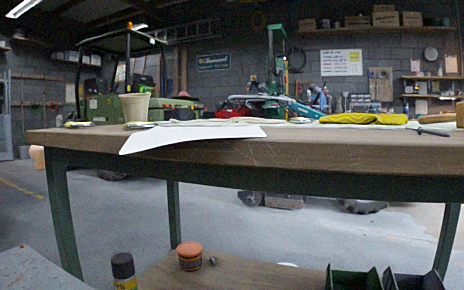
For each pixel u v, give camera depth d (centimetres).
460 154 19.9
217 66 485.8
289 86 435.2
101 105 317.4
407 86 342.0
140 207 209.6
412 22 319.6
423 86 344.8
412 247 125.9
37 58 464.5
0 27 376.5
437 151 20.9
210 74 493.7
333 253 131.9
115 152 37.7
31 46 447.4
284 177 30.6
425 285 59.7
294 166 27.0
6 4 369.9
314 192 29.3
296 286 74.8
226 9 469.5
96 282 103.4
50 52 493.6
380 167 23.4
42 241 134.4
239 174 33.0
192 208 211.1
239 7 459.3
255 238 156.4
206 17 487.9
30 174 304.6
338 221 175.6
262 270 85.4
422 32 332.0
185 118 87.0
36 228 150.7
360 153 24.1
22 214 170.8
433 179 23.6
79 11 499.9
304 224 174.6
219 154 30.5
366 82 382.9
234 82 475.0
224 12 471.7
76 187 259.0
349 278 71.8
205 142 31.1
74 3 429.4
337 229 162.5
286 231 164.9
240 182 33.0
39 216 171.6
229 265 89.2
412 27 320.0
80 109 371.6
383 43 365.1
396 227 155.0
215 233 164.2
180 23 513.1
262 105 372.5
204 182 35.2
